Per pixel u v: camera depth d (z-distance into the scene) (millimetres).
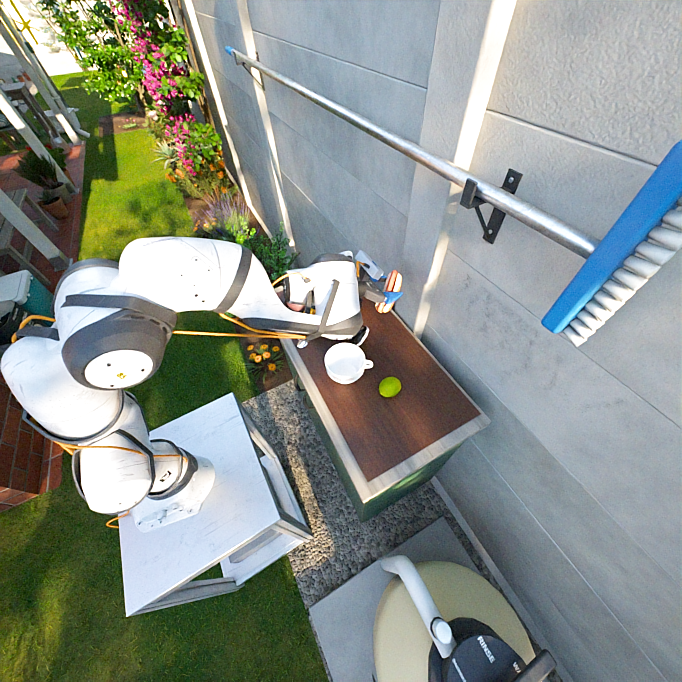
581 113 431
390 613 893
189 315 2385
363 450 781
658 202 324
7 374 371
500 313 721
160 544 764
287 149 1611
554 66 437
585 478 689
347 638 1175
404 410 847
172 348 2181
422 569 964
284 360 2075
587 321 457
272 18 1161
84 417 441
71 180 3896
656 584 631
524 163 530
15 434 1601
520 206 478
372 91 811
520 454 866
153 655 1200
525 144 515
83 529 1483
